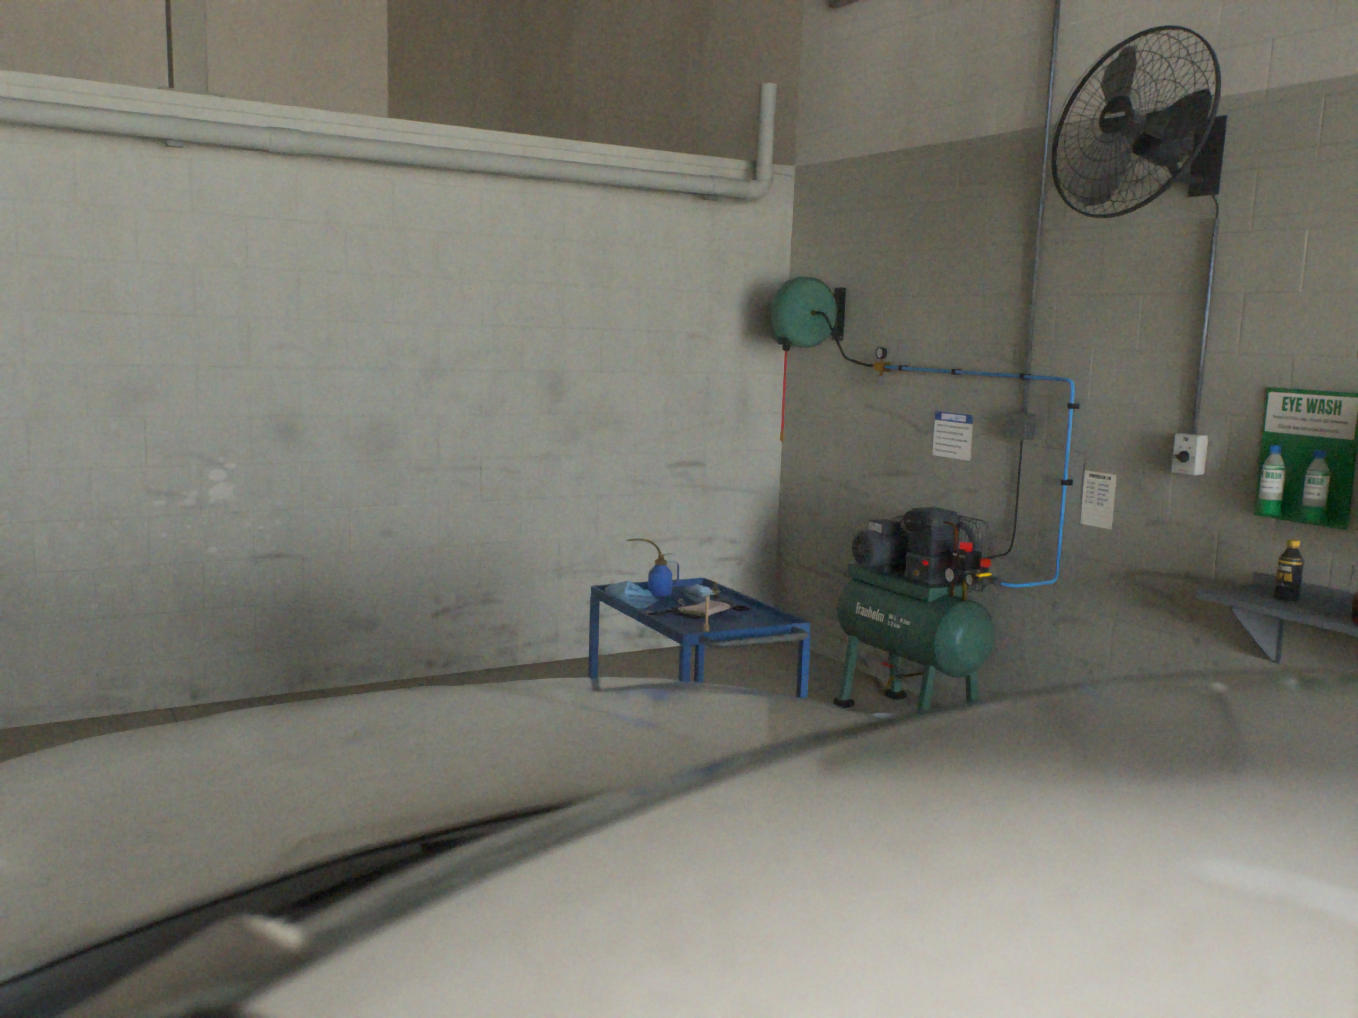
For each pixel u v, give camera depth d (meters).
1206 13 4.188
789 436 6.412
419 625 5.597
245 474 5.108
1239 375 4.137
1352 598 3.824
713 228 6.070
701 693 2.555
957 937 0.451
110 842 1.627
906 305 5.568
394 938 0.560
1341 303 3.826
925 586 5.018
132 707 5.022
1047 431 4.878
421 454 5.480
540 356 5.701
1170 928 0.446
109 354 4.783
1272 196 4.007
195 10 4.813
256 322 5.040
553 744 1.990
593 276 5.777
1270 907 0.458
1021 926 0.455
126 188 4.729
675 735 2.067
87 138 4.639
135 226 4.764
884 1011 0.406
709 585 4.038
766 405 6.391
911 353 5.554
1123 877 0.489
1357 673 0.913
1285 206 3.970
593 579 6.022
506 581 5.785
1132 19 4.446
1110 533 4.633
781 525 6.516
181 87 4.827
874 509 5.837
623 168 5.562
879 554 5.232
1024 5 4.883
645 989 0.443
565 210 5.656
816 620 6.284
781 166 6.215
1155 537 4.458
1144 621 4.519
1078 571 4.776
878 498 5.805
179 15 4.787
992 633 4.934
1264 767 0.611
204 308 4.932
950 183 5.286
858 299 5.864
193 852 1.564
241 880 1.463
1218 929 0.443
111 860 1.560
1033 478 4.953
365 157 4.979
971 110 5.159
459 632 5.703
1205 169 4.203
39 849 1.628
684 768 1.855
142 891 1.451
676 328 6.048
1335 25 3.810
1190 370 4.299
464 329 5.494
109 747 2.247
